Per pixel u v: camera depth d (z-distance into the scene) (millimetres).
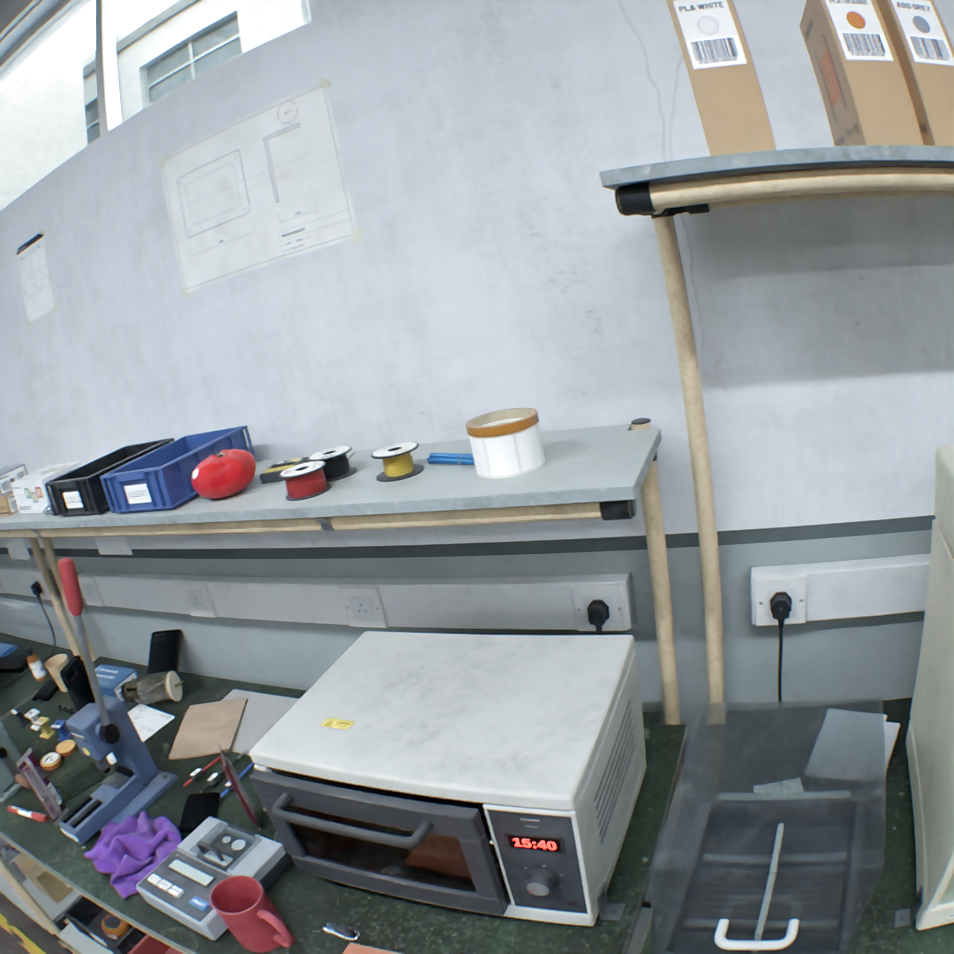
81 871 928
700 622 1140
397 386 1197
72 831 975
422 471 1007
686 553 1110
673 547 1115
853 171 588
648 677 1212
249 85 1095
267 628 1520
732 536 1072
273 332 1252
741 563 1080
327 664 1488
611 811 813
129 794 1118
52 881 1553
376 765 779
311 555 1395
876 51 529
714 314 970
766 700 1142
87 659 1059
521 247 1040
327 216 1134
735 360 981
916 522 945
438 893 781
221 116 1137
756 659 1124
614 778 828
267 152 1130
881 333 881
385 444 1244
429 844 914
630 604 1138
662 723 1170
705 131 645
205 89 1128
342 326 1196
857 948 570
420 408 1196
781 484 1015
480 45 942
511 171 1003
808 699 1111
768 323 944
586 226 994
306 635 1480
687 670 1179
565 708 822
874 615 986
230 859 918
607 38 873
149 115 1191
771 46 788
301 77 1058
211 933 780
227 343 1298
